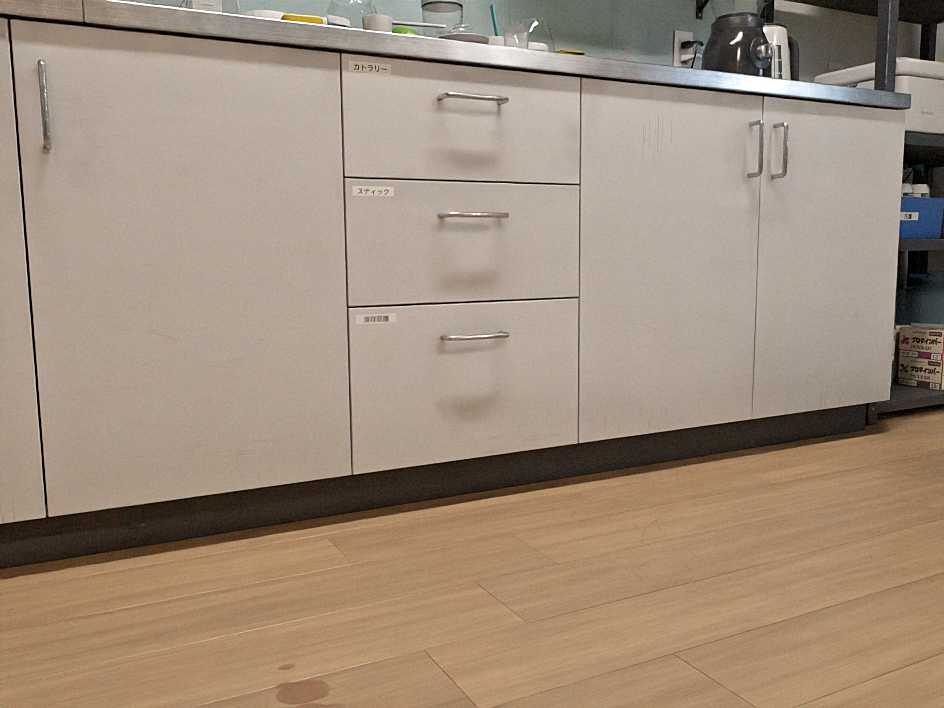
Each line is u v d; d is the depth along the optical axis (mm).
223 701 896
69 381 1228
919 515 1488
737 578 1214
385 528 1445
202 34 1251
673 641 1023
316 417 1409
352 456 1449
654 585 1192
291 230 1355
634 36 2326
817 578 1211
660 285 1720
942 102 2249
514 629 1059
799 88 1824
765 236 1841
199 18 1244
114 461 1268
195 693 913
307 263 1373
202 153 1278
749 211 1811
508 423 1586
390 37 1384
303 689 918
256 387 1356
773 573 1231
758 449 1978
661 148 1683
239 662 980
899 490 1640
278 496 1463
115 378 1256
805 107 1855
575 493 1639
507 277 1550
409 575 1236
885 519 1468
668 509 1535
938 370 2409
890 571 1235
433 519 1490
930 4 2566
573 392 1648
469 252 1508
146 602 1150
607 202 1636
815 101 1887
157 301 1272
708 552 1318
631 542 1365
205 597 1165
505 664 970
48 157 1183
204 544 1374
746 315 1841
